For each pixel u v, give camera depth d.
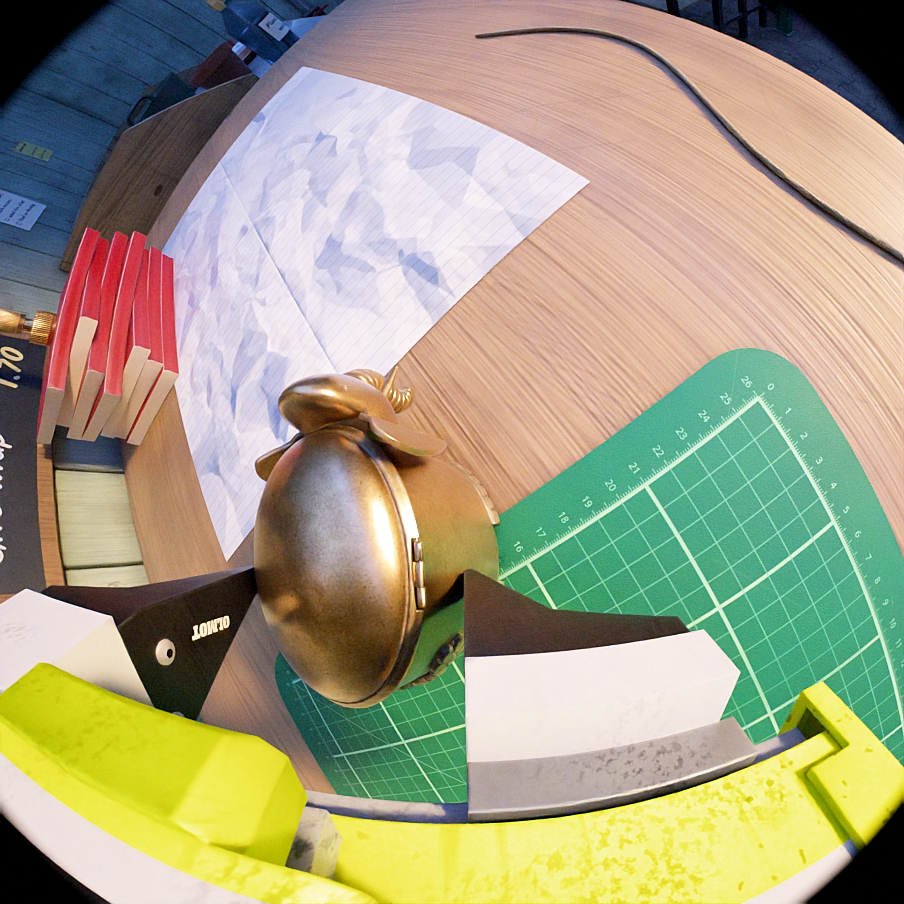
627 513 0.123
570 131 0.141
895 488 0.077
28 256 0.350
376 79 0.212
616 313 0.131
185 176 0.392
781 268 0.100
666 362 0.122
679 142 0.116
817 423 0.093
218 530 0.239
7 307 0.291
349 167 0.207
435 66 0.185
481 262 0.158
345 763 0.174
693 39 0.105
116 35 0.535
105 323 0.238
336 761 0.178
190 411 0.271
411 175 0.181
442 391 0.163
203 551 0.250
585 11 0.134
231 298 0.255
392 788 0.159
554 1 0.144
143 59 0.714
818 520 0.091
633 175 0.127
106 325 0.239
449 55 0.180
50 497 0.255
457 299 0.162
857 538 0.082
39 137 0.455
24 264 0.338
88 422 0.263
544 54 0.147
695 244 0.116
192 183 0.365
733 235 0.109
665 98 0.117
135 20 0.531
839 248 0.086
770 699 0.090
